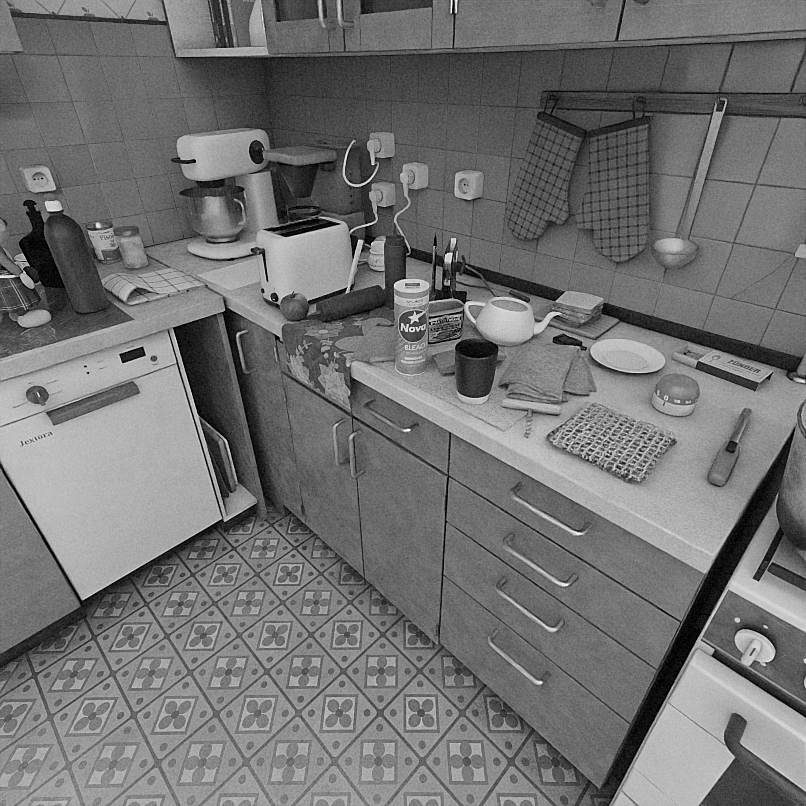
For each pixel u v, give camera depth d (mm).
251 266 1582
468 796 1165
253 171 1657
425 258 1590
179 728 1290
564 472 771
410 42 956
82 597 1473
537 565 875
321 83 1639
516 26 809
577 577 857
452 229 1489
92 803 1168
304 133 1793
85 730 1292
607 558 796
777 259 966
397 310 945
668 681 1373
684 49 943
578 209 1154
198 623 1527
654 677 840
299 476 1575
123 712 1325
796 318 982
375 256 1510
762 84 887
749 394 945
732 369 980
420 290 913
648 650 812
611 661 885
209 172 1525
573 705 1017
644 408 911
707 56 923
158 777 1205
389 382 996
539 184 1193
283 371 1381
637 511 703
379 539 1348
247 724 1294
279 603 1578
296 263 1239
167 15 1541
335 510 1480
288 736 1270
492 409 907
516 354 1033
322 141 1514
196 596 1604
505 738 1261
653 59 982
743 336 1057
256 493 1796
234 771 1211
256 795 1172
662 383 886
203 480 1612
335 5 1049
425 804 1153
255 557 1726
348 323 1224
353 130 1617
